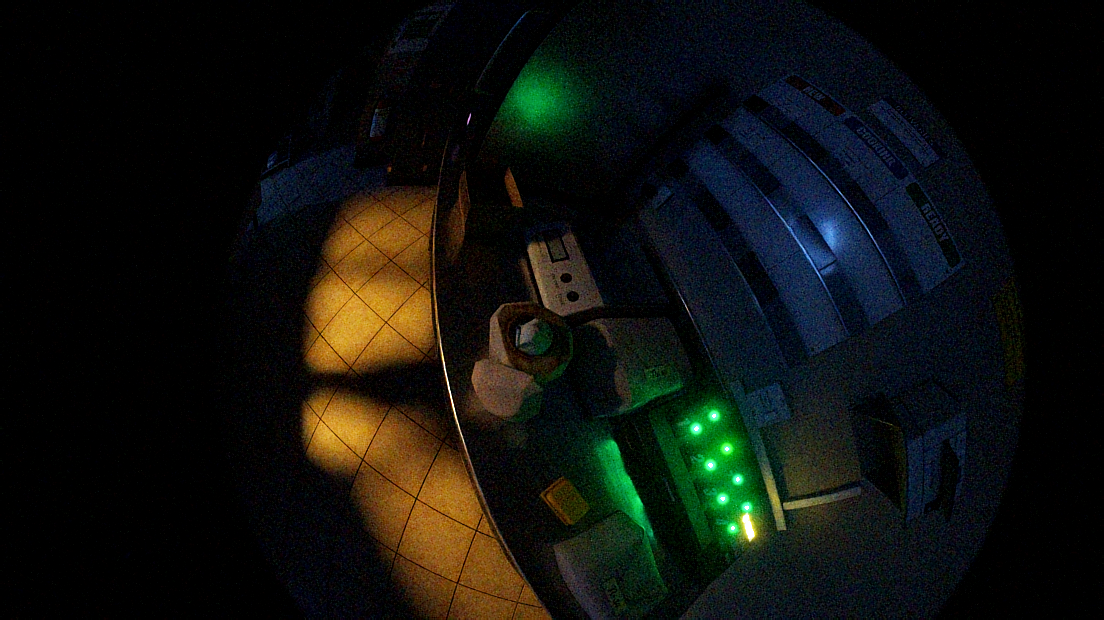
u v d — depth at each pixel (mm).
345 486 530
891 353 296
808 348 426
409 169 1011
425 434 891
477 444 301
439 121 816
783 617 443
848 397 378
